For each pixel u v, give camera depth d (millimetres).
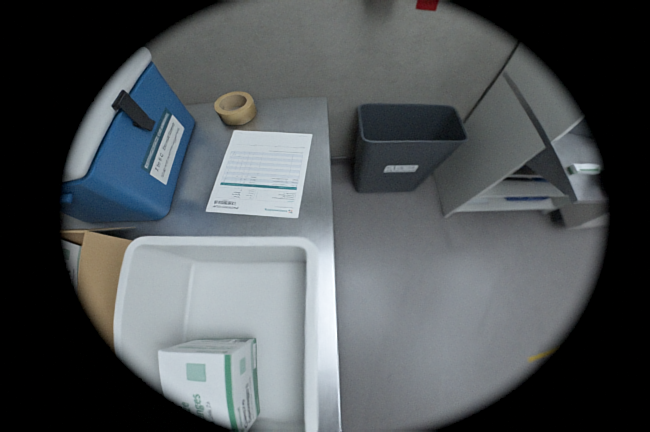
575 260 1353
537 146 726
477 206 1373
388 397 1074
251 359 387
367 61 847
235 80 905
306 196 556
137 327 318
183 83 889
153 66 441
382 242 1404
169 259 412
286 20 672
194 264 483
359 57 829
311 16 663
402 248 1390
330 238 515
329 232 521
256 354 417
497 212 1488
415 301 1271
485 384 1081
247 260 469
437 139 1215
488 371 1111
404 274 1330
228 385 295
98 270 372
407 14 653
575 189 597
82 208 423
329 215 537
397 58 832
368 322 1228
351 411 1045
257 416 370
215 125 644
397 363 1144
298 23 686
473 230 1438
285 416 373
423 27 699
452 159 1327
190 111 669
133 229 519
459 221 1461
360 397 1075
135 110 397
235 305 454
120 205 420
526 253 1377
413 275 1328
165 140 515
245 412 312
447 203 1415
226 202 547
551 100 627
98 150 343
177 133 561
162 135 503
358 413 1041
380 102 1066
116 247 416
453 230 1437
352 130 1266
